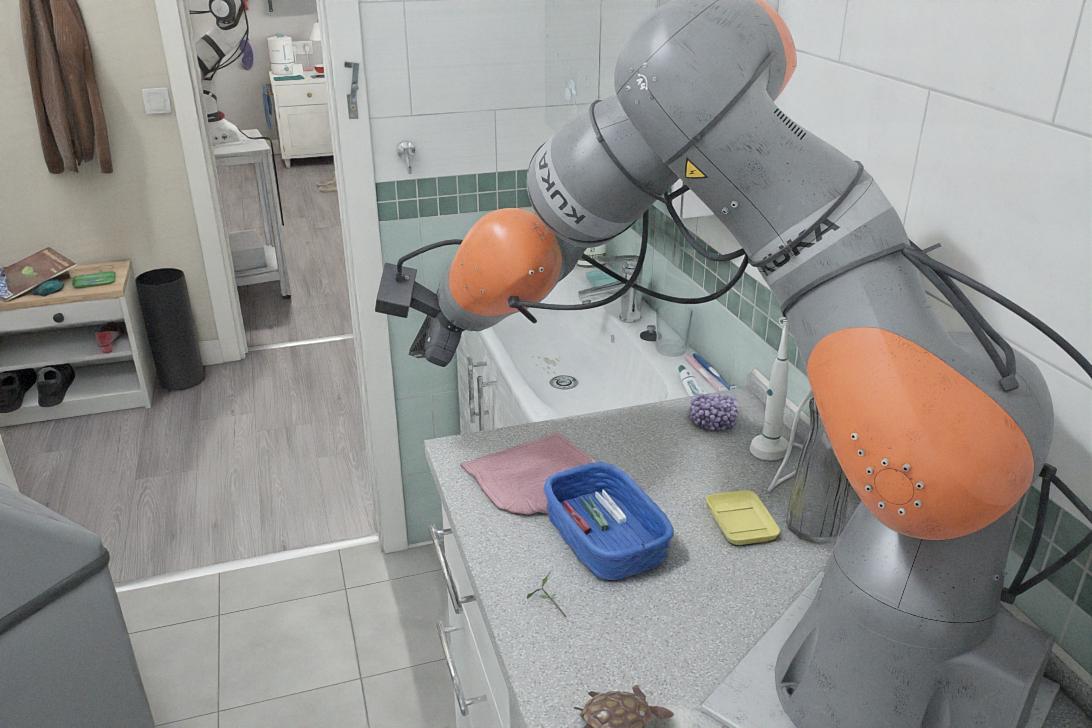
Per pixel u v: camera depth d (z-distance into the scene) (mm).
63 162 3158
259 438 3183
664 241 1986
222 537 2701
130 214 3336
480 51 2091
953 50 1092
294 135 6102
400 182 2171
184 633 2356
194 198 3367
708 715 1019
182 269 3482
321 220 5240
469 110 2144
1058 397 1014
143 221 3361
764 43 846
